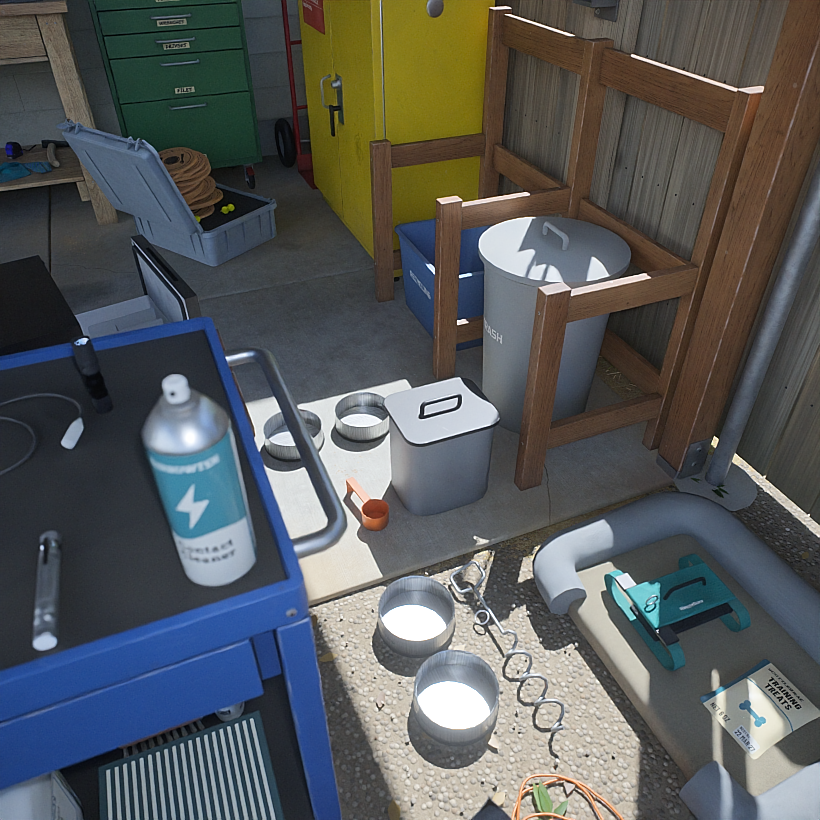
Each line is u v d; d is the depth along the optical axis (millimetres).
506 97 2559
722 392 1709
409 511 1769
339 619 1530
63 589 620
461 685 1399
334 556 1664
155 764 1064
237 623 604
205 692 646
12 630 587
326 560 1655
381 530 1729
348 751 1301
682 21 1718
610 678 1419
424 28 2219
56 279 2774
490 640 1492
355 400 2094
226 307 2597
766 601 1468
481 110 2455
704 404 1708
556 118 2302
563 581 1478
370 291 2691
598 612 1468
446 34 2256
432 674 1418
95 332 2180
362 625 1518
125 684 596
